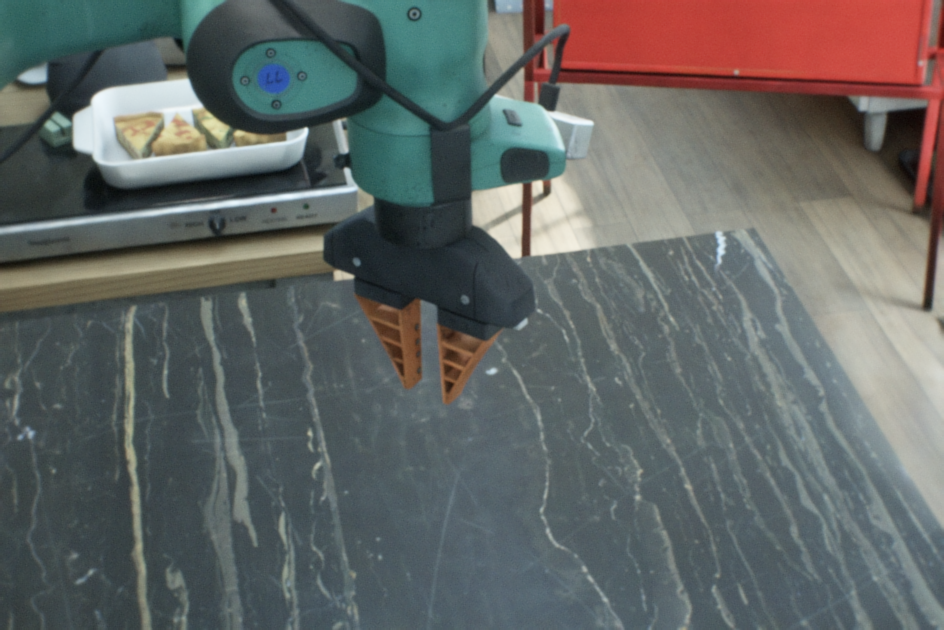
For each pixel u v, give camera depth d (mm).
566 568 1729
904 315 3444
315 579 1729
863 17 3253
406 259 1118
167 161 2266
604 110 4211
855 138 4055
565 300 2127
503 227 3775
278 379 2012
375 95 1013
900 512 1780
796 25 3283
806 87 3343
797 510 1789
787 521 1776
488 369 2014
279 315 2122
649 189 3889
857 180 3893
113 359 2056
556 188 3907
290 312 2126
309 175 2313
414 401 1968
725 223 3758
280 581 1728
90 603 1710
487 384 1990
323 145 2381
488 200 3873
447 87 1029
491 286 1089
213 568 1747
